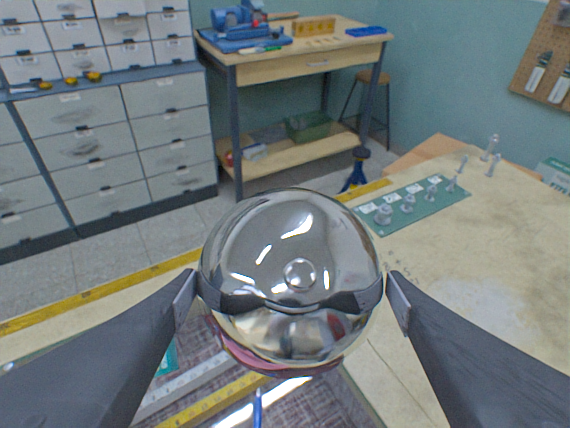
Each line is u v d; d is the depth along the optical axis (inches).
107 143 61.40
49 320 18.61
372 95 80.50
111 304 19.49
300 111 97.46
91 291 20.04
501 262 23.02
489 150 31.89
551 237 25.04
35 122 53.73
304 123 86.48
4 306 58.79
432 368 3.89
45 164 58.05
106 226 72.11
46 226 64.45
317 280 4.59
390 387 16.64
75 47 53.77
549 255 23.67
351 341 4.91
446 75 79.52
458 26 73.60
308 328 4.60
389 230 24.73
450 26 75.10
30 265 65.57
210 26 71.55
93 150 60.81
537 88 63.62
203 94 65.46
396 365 17.46
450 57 77.32
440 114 84.09
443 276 21.93
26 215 61.34
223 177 89.32
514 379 3.31
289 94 92.06
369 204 26.86
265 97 88.67
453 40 75.50
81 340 3.85
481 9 68.59
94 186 64.80
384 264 22.50
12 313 57.85
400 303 4.92
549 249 24.11
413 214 26.16
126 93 58.20
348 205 26.92
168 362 17.14
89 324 18.52
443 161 32.33
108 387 3.23
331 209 5.28
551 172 62.13
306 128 83.48
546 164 62.72
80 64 56.21
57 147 57.48
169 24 59.59
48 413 2.92
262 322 4.62
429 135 88.82
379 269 5.29
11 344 17.53
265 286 4.57
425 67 83.62
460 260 23.01
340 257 4.81
